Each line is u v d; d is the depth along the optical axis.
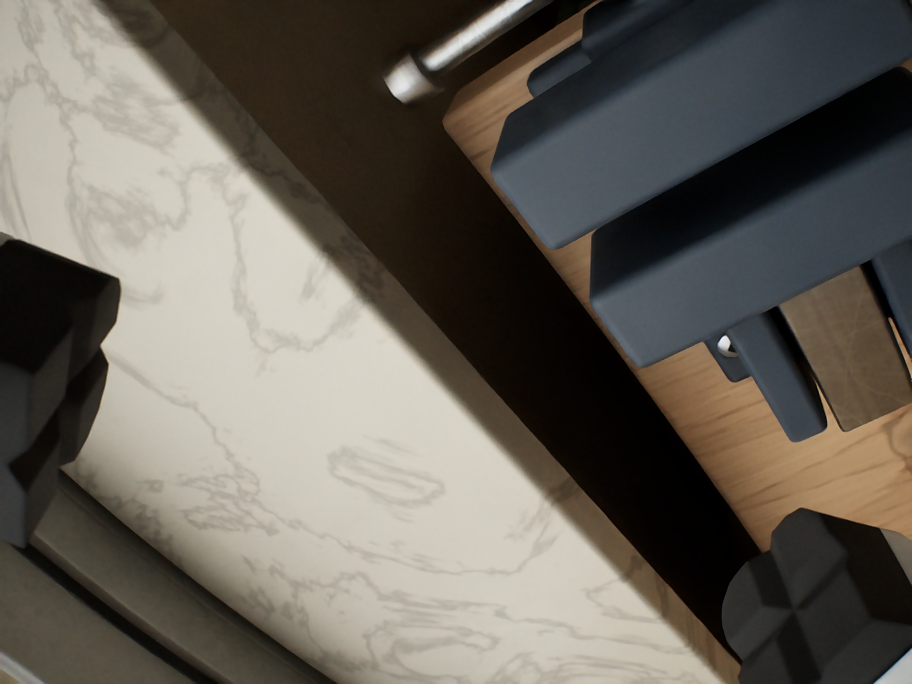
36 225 0.213
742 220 0.148
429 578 0.281
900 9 0.115
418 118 0.525
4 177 0.204
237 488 0.268
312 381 0.230
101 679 0.274
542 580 0.271
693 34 0.133
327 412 0.237
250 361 0.230
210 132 0.186
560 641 0.295
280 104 0.388
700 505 0.659
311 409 0.237
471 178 0.554
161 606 0.302
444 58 0.186
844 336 0.201
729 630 0.074
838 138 0.145
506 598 0.281
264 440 0.250
